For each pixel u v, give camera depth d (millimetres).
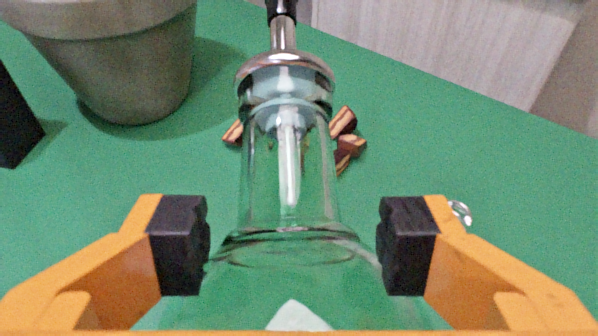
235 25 791
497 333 53
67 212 494
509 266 75
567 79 1260
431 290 90
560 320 64
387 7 898
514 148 574
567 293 68
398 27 911
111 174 535
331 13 998
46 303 65
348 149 534
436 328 405
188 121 605
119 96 534
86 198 508
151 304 89
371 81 675
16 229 477
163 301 421
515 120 614
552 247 468
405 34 910
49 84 661
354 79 678
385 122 608
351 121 557
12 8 421
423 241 85
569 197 517
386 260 94
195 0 499
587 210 504
